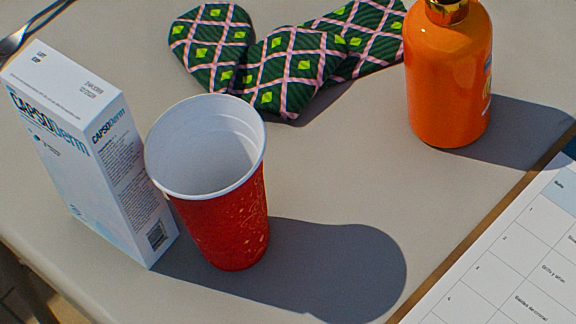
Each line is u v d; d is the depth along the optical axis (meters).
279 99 0.739
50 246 0.690
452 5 0.640
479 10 0.668
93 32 0.804
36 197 0.713
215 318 0.661
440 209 0.710
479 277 0.676
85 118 0.560
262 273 0.680
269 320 0.661
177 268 0.682
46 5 0.822
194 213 0.606
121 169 0.603
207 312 0.663
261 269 0.682
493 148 0.740
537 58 0.788
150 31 0.804
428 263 0.686
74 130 0.563
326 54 0.759
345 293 0.673
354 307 0.667
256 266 0.683
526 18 0.812
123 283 0.674
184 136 0.634
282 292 0.672
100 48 0.794
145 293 0.670
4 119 0.753
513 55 0.790
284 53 0.761
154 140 0.610
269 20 0.810
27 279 1.266
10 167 0.728
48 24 0.810
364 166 0.730
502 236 0.694
